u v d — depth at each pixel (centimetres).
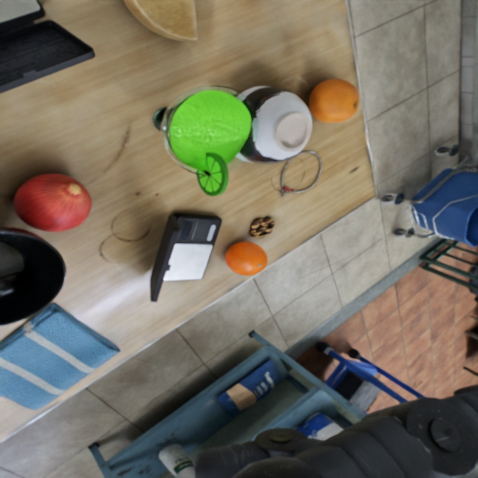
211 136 45.7
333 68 63.6
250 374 190.9
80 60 36.8
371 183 81.4
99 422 172.4
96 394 164.9
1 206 45.7
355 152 74.8
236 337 198.8
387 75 179.6
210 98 43.3
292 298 210.5
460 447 7.1
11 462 155.8
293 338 226.8
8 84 34.5
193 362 189.2
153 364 175.5
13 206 46.4
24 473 161.6
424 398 7.5
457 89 212.7
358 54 165.2
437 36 186.9
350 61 64.9
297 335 227.8
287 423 166.6
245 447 9.8
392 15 166.4
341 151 72.6
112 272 57.2
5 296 45.2
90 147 48.3
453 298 331.1
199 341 185.4
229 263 65.2
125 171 52.0
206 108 43.4
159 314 65.2
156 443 176.8
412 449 6.7
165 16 44.0
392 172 212.1
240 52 53.8
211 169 46.1
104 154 49.6
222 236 65.6
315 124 66.4
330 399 179.1
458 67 205.3
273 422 164.0
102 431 175.6
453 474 6.8
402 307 286.2
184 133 43.6
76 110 45.8
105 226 53.7
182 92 51.7
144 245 58.2
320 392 171.1
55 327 55.0
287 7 54.8
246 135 48.2
